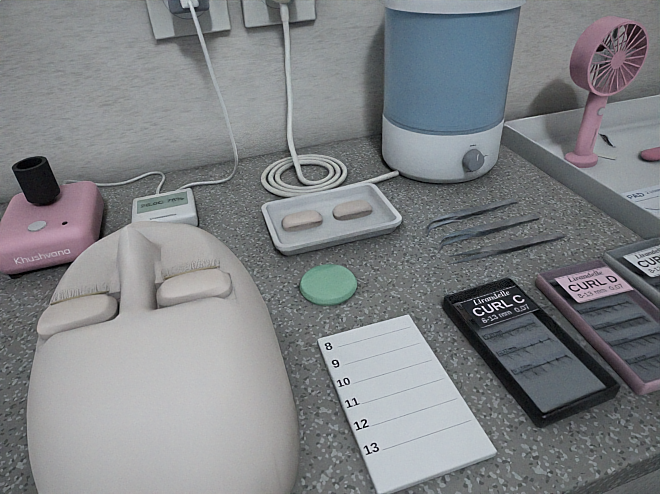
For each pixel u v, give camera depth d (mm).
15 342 370
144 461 206
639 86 763
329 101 619
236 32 538
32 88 506
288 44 530
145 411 210
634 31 570
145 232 308
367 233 451
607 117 729
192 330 232
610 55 571
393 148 541
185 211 476
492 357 319
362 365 327
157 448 208
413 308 378
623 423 286
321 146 638
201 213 514
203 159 611
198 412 214
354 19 570
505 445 280
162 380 215
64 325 240
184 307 242
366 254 439
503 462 271
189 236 306
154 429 208
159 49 523
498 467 269
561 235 444
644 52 574
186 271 271
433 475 263
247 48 551
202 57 542
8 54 482
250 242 465
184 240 303
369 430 286
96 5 482
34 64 494
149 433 208
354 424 290
